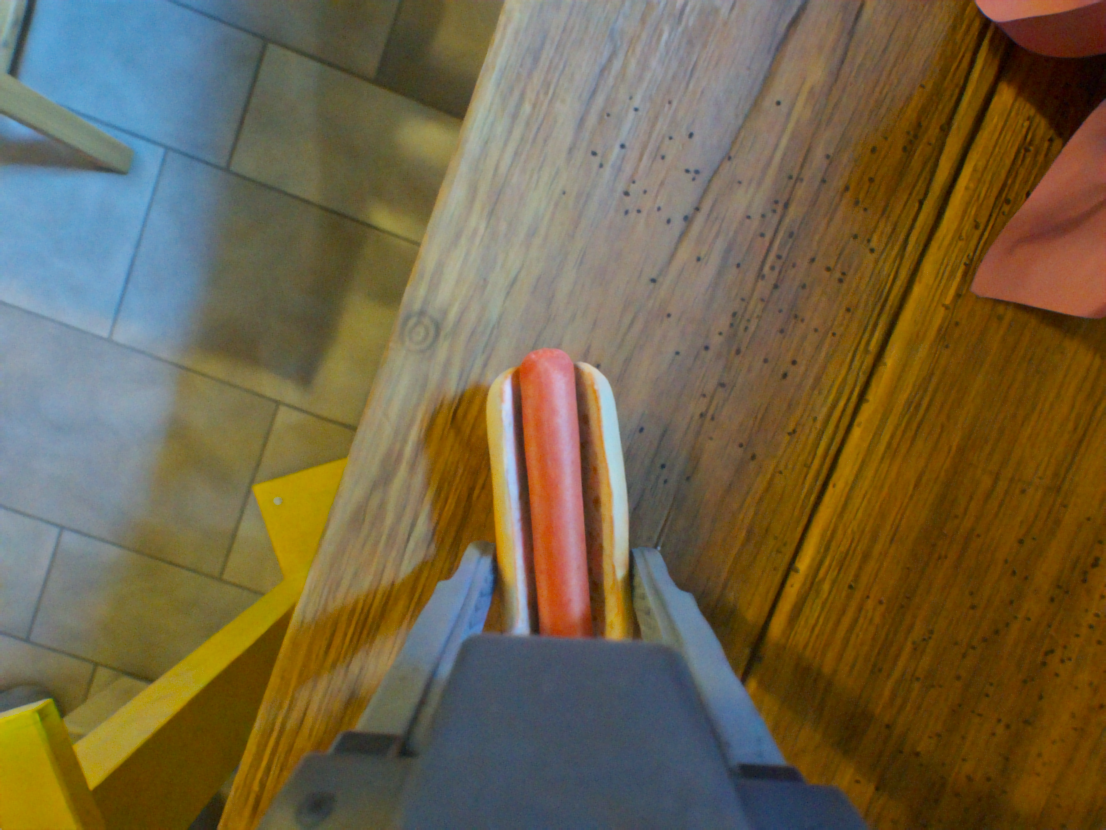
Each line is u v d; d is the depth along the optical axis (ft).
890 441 0.607
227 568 3.534
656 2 0.559
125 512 3.483
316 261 3.369
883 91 0.572
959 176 0.594
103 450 3.444
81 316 3.367
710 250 0.583
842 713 0.635
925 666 0.632
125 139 3.279
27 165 3.280
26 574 3.506
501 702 0.166
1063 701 0.640
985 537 0.620
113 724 1.492
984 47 0.571
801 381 0.598
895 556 0.619
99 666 3.574
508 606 0.511
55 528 3.484
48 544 3.492
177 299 3.370
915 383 0.601
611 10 0.558
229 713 1.642
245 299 3.380
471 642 0.202
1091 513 0.620
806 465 0.607
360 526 0.601
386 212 3.352
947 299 0.594
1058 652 0.634
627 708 0.165
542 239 0.578
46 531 3.484
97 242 3.329
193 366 3.410
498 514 0.516
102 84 3.248
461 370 0.588
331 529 0.601
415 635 0.374
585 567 0.507
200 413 3.437
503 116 0.565
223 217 3.332
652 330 0.589
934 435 0.607
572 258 0.580
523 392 0.487
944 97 0.574
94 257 3.337
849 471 0.609
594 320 0.587
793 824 0.195
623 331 0.589
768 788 0.211
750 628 0.623
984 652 0.632
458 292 0.581
